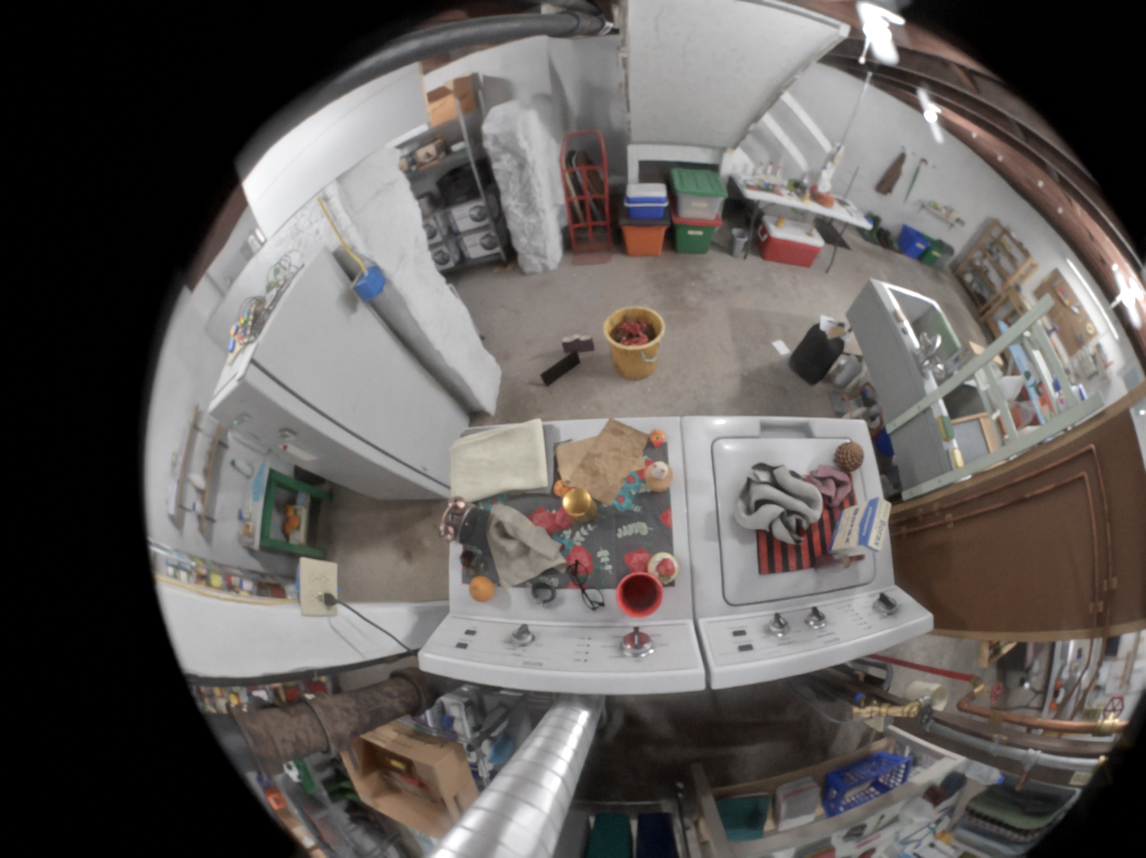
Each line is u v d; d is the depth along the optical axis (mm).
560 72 940
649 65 621
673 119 1253
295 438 621
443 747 515
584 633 710
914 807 507
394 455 1122
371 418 952
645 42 414
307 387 575
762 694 1512
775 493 818
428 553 1613
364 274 634
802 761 1365
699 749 1394
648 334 1789
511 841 147
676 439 925
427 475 1403
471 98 761
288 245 326
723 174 1972
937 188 1944
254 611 191
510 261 2371
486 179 1565
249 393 335
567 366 1966
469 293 2234
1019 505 664
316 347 580
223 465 592
